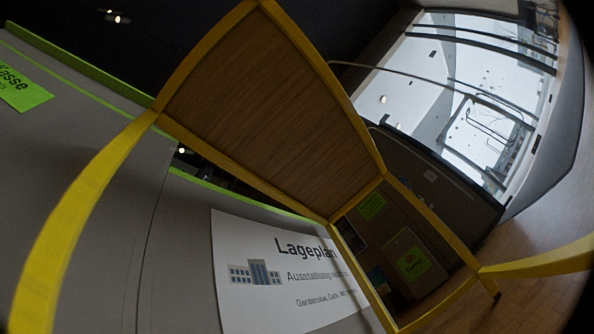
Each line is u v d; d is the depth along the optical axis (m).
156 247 0.276
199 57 0.298
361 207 2.604
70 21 1.279
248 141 0.471
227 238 0.425
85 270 0.139
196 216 0.418
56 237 0.062
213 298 0.271
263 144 0.490
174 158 4.245
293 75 0.406
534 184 0.437
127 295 0.167
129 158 0.382
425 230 1.733
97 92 0.428
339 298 0.474
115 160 0.169
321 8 3.198
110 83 0.497
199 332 0.197
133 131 0.230
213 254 0.357
